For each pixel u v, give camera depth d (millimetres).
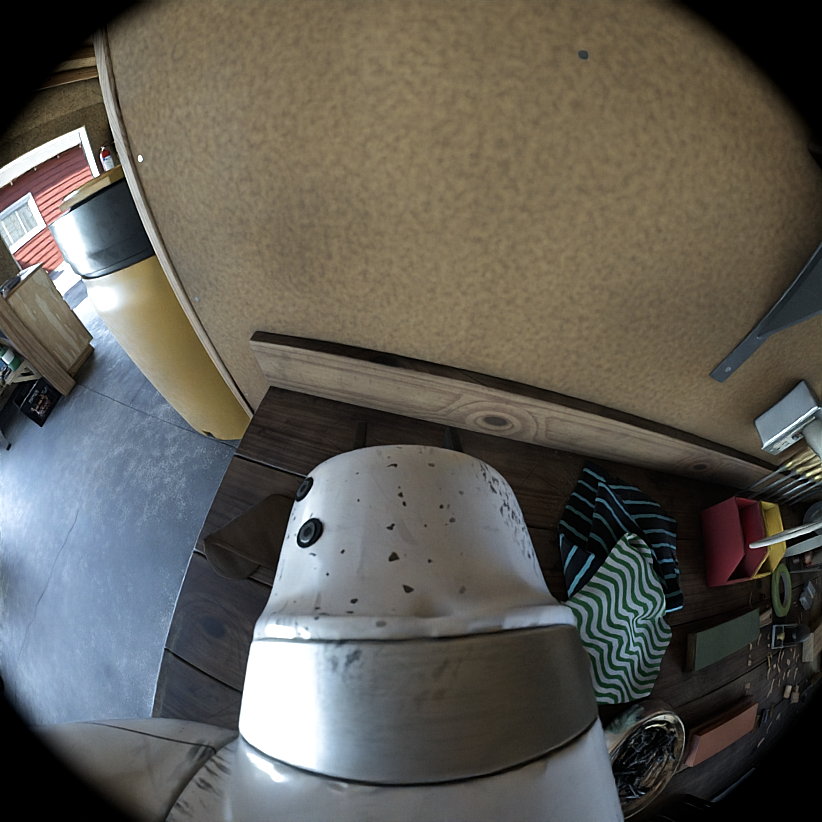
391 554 53
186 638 190
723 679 146
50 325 1051
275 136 129
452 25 61
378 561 52
